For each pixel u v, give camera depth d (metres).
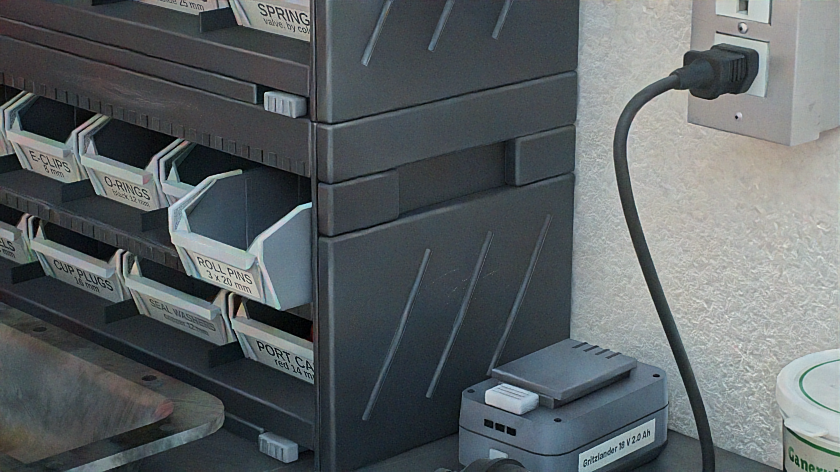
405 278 1.159
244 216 1.194
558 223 1.241
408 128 1.134
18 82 1.305
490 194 1.196
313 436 1.160
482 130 1.176
